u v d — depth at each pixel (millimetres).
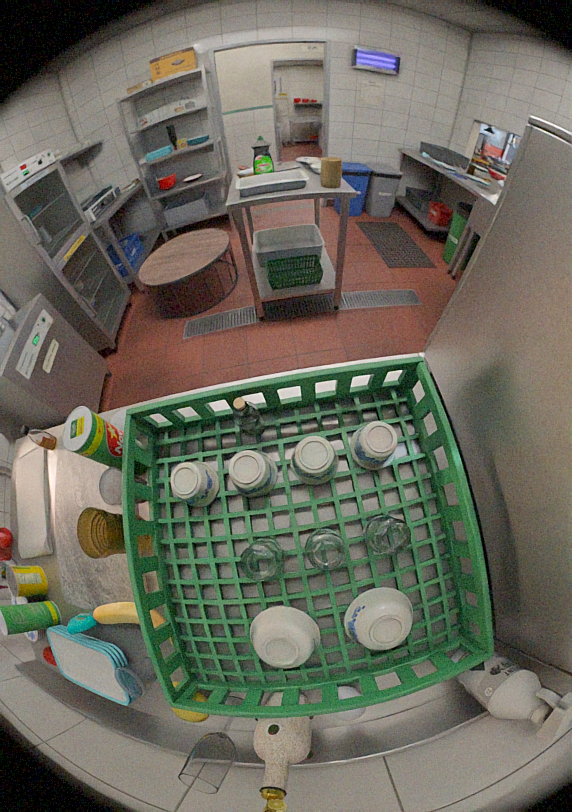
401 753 130
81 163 835
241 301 1707
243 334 1584
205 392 357
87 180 1052
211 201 2011
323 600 334
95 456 274
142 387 1439
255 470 351
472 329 323
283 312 1656
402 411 456
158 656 210
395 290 1767
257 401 462
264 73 1072
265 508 378
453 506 333
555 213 119
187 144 1291
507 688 133
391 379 482
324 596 337
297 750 125
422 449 419
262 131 1972
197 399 355
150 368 1494
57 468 393
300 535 375
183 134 1168
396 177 1794
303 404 446
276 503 394
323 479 382
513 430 276
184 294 1768
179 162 1448
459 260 1682
